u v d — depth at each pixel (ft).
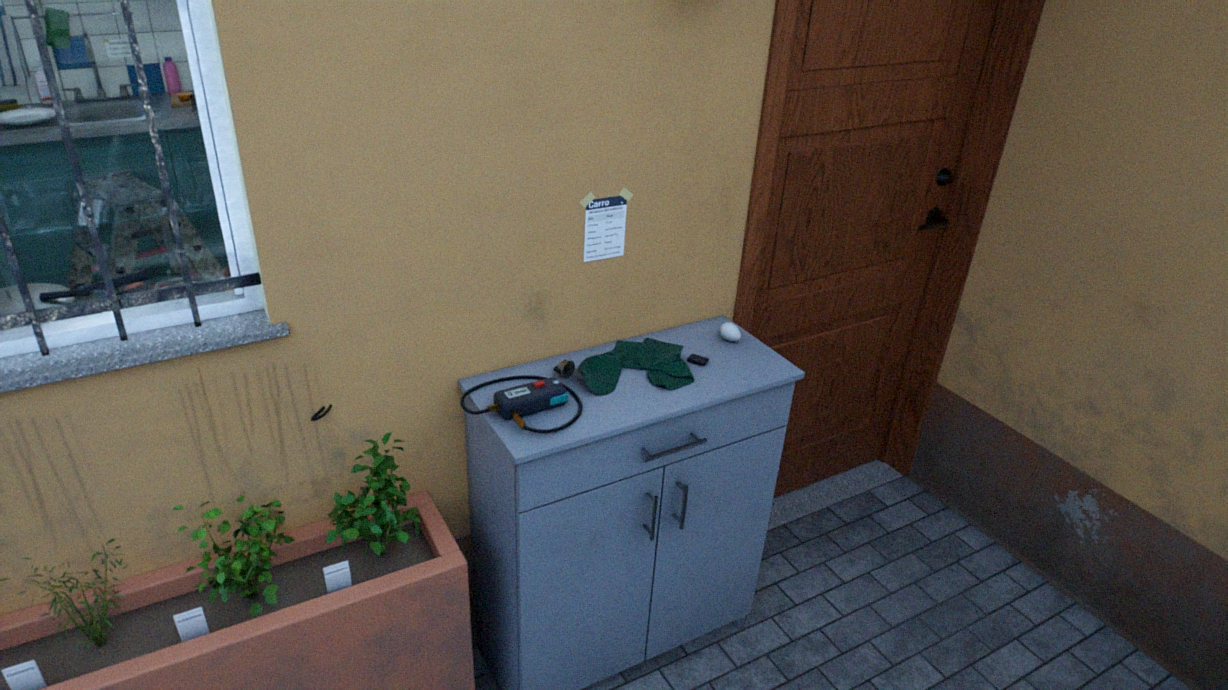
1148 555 7.319
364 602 5.325
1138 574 7.441
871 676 7.249
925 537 8.863
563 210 5.732
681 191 6.164
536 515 5.516
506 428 5.404
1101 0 6.683
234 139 4.616
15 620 5.020
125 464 5.022
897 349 9.150
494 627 6.677
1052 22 7.090
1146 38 6.441
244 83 4.372
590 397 5.766
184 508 5.358
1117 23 6.611
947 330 8.799
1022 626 7.793
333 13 4.427
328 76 4.565
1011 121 7.642
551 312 6.092
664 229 6.253
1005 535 8.697
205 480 5.340
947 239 8.507
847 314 8.419
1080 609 7.998
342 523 5.529
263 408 5.307
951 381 8.929
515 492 5.408
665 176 6.027
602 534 5.945
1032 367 8.001
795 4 5.831
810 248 7.707
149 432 5.004
